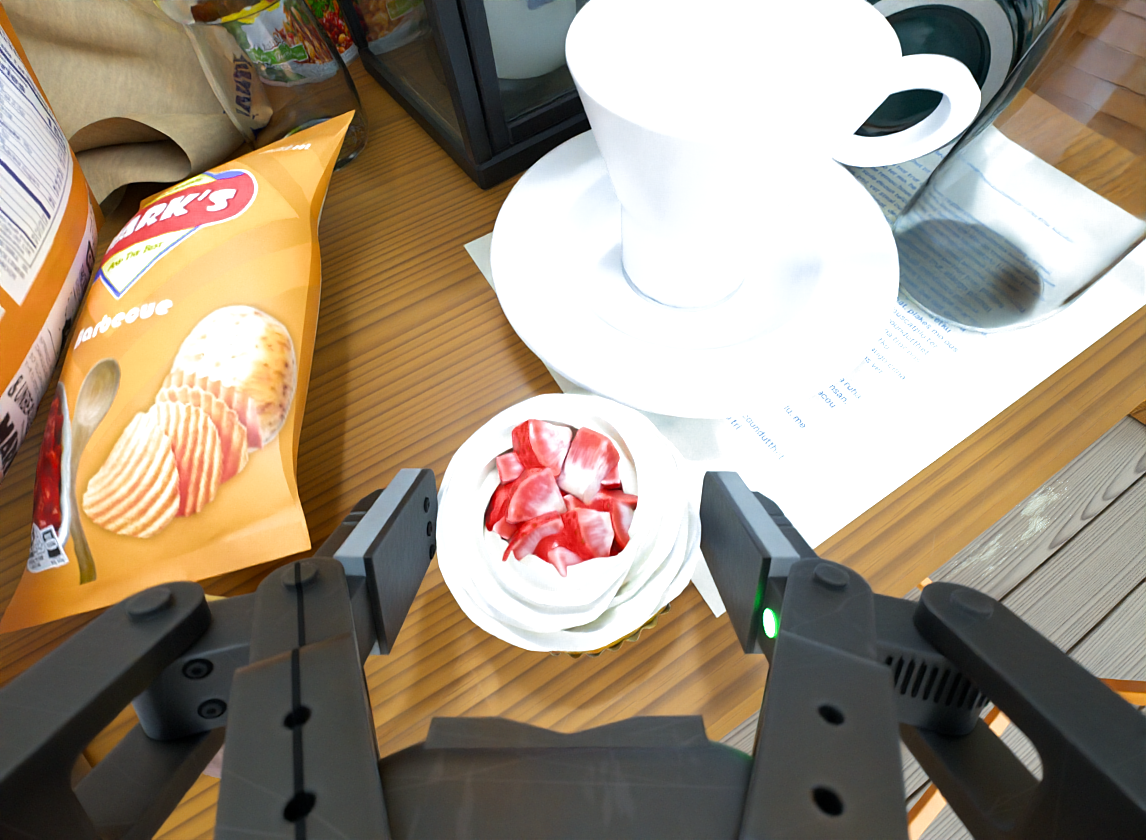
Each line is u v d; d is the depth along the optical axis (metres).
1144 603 0.971
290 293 0.142
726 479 0.107
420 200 0.220
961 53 0.165
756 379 0.144
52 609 0.126
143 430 0.119
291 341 0.137
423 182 0.225
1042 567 1.013
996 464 0.152
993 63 0.159
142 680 0.057
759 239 0.153
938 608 0.067
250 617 0.070
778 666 0.051
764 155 0.101
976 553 1.032
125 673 0.054
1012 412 0.160
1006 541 1.040
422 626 0.139
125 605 0.064
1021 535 1.044
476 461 0.113
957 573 1.016
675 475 0.111
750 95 0.150
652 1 0.134
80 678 0.053
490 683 0.131
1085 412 0.159
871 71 0.115
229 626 0.068
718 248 0.144
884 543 0.143
